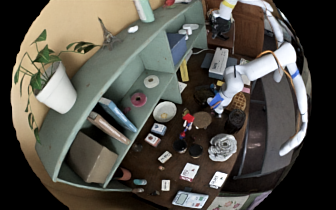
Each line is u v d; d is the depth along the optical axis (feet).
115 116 1.389
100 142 1.684
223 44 3.645
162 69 2.208
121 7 1.582
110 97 1.854
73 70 1.336
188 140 2.369
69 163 1.160
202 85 3.045
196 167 1.974
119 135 1.393
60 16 0.834
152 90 2.046
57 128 0.857
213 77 3.071
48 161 0.658
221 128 2.348
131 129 1.580
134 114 1.856
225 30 3.942
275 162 1.475
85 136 1.368
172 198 1.721
